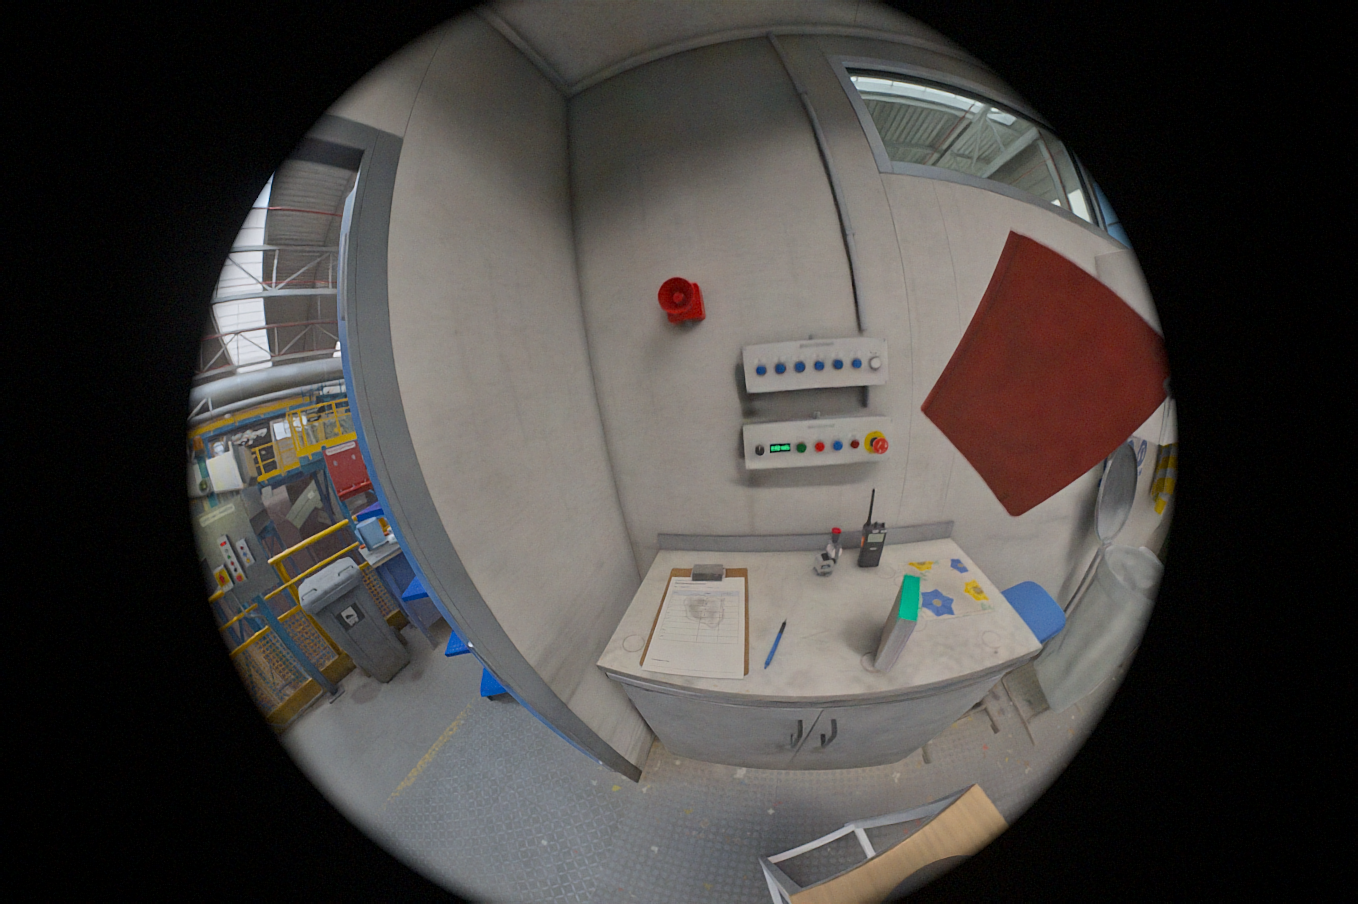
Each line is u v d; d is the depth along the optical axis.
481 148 0.258
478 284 0.357
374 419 0.214
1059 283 0.084
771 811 0.469
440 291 0.288
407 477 0.259
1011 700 0.404
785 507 0.716
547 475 0.553
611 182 0.531
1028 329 0.145
